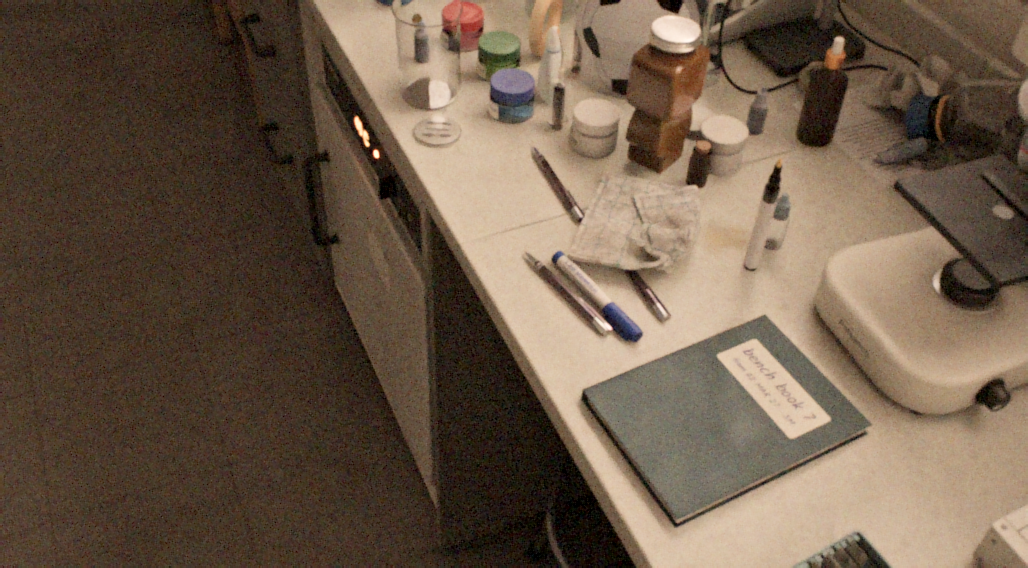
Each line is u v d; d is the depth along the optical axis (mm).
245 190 2495
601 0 1170
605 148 1142
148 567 1749
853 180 1134
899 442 870
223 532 1803
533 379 926
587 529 1829
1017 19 1201
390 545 1793
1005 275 807
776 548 791
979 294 902
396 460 1925
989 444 871
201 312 2191
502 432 1621
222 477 1887
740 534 800
